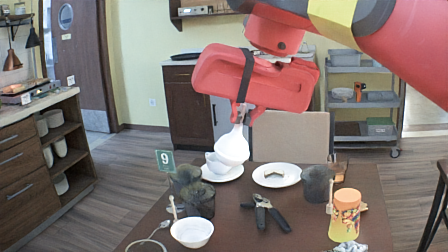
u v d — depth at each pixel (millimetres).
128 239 698
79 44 3295
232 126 2848
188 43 3274
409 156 2635
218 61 469
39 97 1714
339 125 3005
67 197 1819
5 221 1282
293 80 521
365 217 791
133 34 3375
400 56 193
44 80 1930
